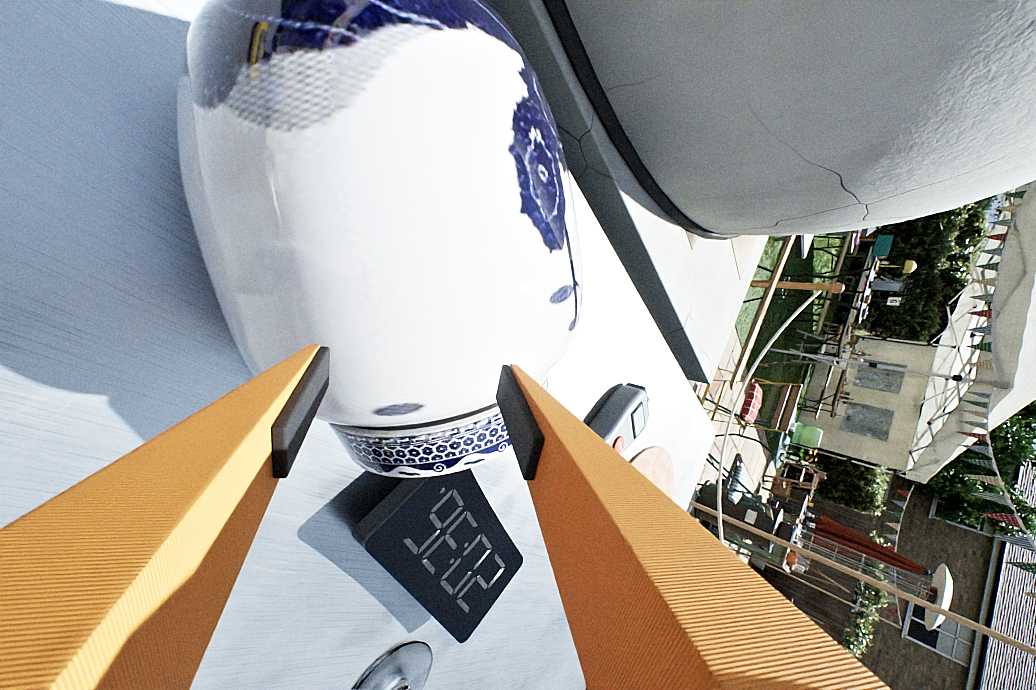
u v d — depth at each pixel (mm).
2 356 140
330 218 98
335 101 93
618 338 454
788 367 7111
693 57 274
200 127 101
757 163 346
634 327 477
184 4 154
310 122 93
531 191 117
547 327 132
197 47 100
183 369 177
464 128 102
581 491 54
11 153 132
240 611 216
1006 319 4404
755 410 3340
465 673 375
